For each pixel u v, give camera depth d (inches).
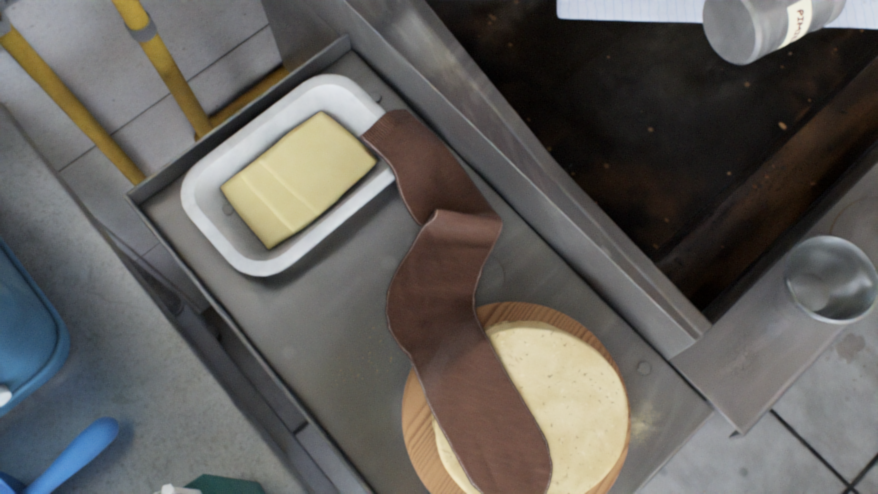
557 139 24.87
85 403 24.95
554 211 24.41
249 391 47.98
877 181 27.46
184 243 26.47
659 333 24.31
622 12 26.57
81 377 25.24
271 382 58.19
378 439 24.23
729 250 24.94
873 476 56.11
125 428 24.68
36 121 32.92
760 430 57.19
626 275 23.35
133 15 26.07
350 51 29.23
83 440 23.19
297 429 56.99
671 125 25.08
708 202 24.18
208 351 48.84
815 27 23.76
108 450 24.44
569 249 25.61
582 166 24.54
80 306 26.07
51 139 34.35
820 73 25.80
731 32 23.54
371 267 26.21
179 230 26.64
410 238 26.59
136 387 25.14
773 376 25.01
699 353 25.26
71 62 31.86
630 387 24.85
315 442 56.68
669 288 22.23
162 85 36.94
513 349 23.41
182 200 26.02
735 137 24.94
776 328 25.57
